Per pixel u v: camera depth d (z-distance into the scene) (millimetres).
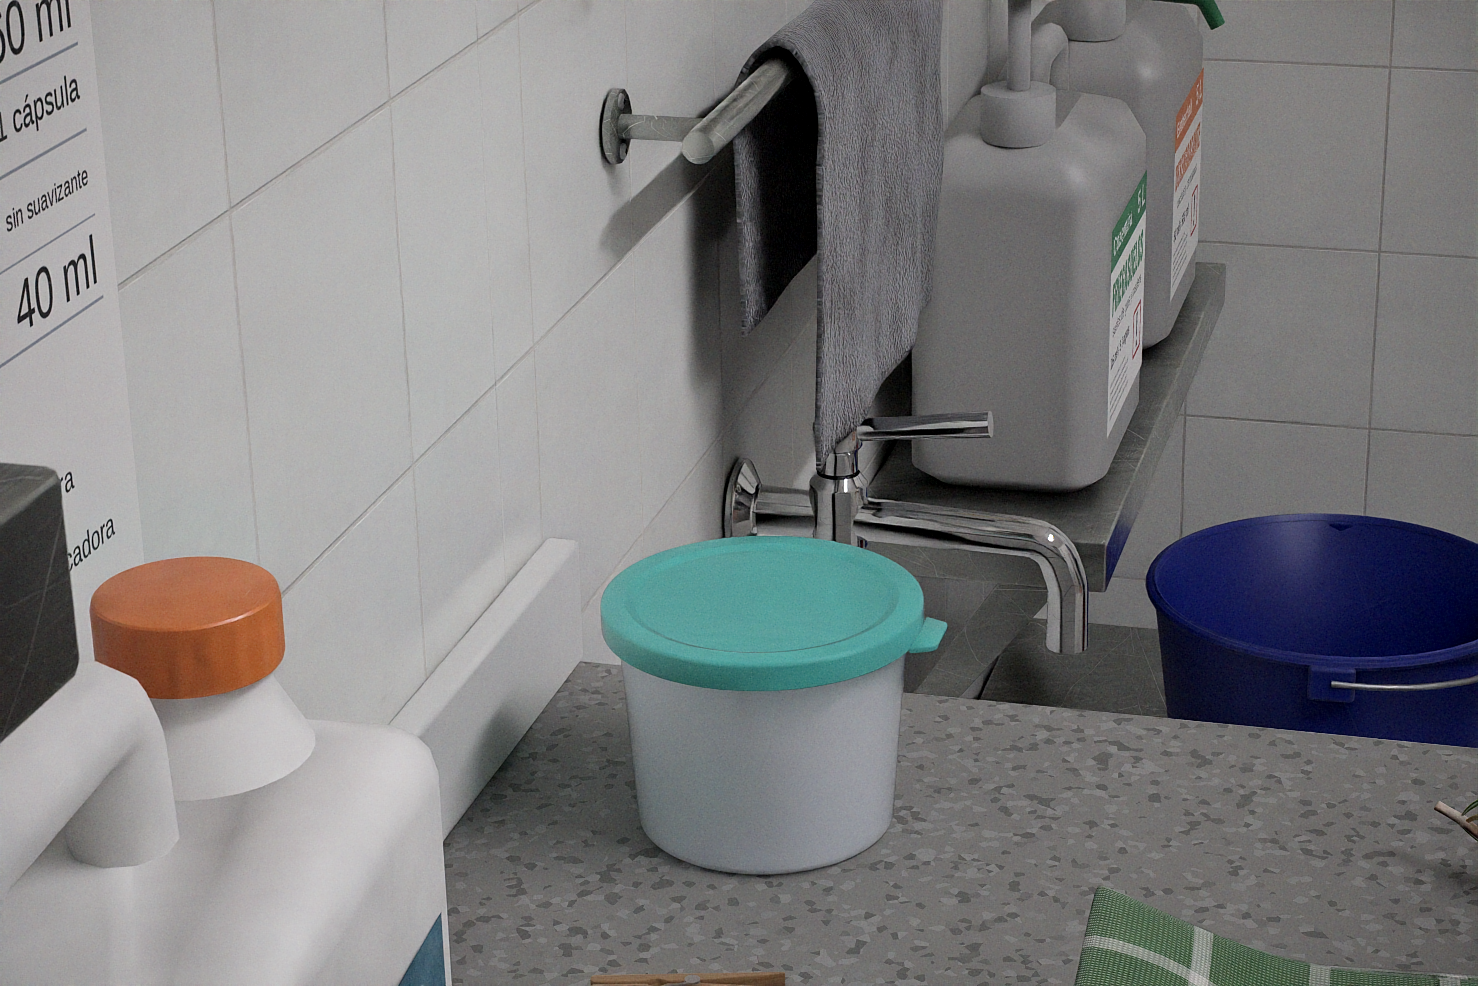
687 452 1653
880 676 2055
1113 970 1059
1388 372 2531
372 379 1211
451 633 1321
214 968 657
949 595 2400
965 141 2003
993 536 1709
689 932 1209
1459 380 2517
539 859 1266
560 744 1364
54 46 931
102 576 990
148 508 1028
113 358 985
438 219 1267
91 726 663
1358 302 2516
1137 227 2101
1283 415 2567
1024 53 1980
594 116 1454
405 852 740
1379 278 2504
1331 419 2558
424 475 1275
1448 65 2428
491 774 1330
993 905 1224
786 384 1850
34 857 635
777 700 1400
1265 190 2503
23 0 910
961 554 2005
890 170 1740
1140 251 2125
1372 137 2465
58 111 937
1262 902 1221
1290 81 2466
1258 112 2481
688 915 1221
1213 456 2596
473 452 1330
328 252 1158
